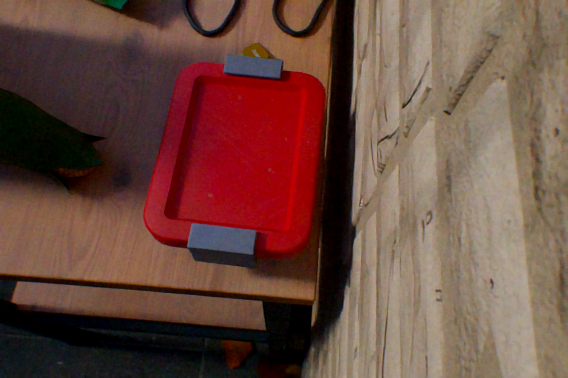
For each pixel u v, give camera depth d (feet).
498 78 0.461
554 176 0.326
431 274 0.584
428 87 0.698
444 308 0.556
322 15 1.825
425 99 0.720
